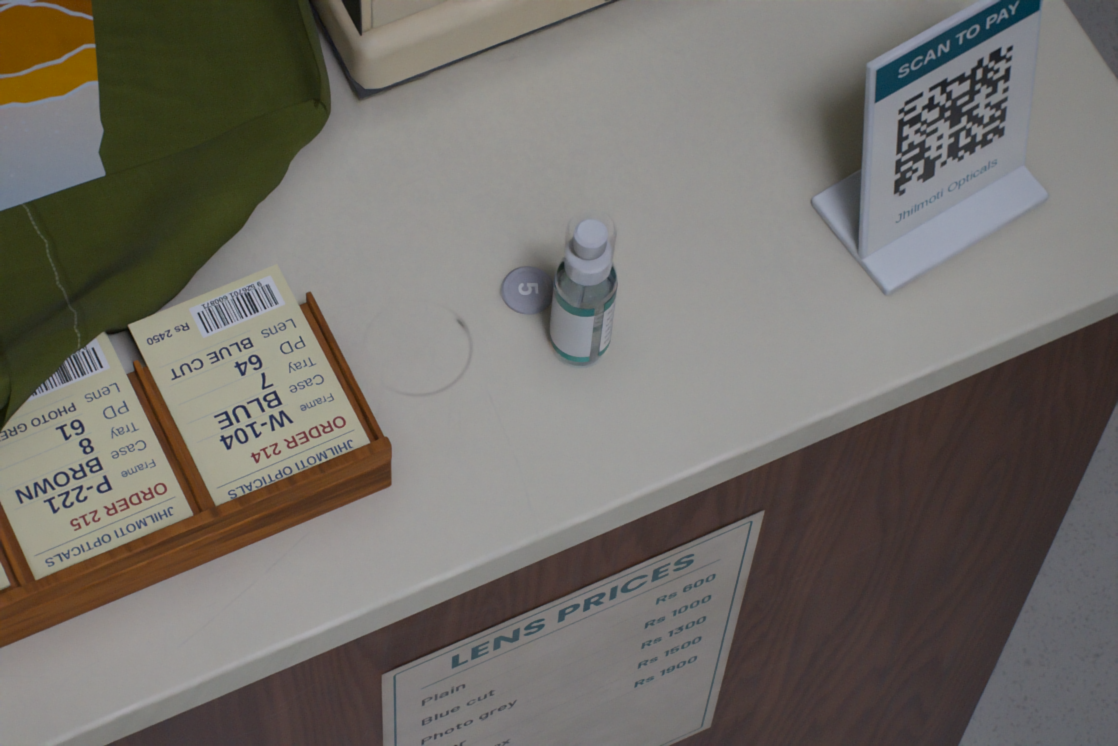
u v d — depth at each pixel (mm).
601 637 1497
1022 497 1613
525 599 1406
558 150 1413
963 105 1334
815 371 1358
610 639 1505
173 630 1293
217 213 1373
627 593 1460
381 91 1428
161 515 1287
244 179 1382
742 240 1391
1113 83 1436
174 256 1355
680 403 1349
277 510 1293
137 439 1304
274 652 1291
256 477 1296
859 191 1396
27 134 1412
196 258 1361
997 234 1394
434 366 1357
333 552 1312
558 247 1388
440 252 1386
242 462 1299
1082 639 2292
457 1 1394
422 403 1348
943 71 1305
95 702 1277
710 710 1683
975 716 2261
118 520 1285
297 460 1300
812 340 1365
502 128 1419
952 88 1319
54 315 1332
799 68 1437
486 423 1343
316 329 1333
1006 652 2286
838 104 1428
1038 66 1440
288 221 1393
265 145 1392
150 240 1368
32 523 1284
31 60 1431
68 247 1380
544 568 1383
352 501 1321
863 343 1365
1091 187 1407
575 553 1385
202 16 1445
